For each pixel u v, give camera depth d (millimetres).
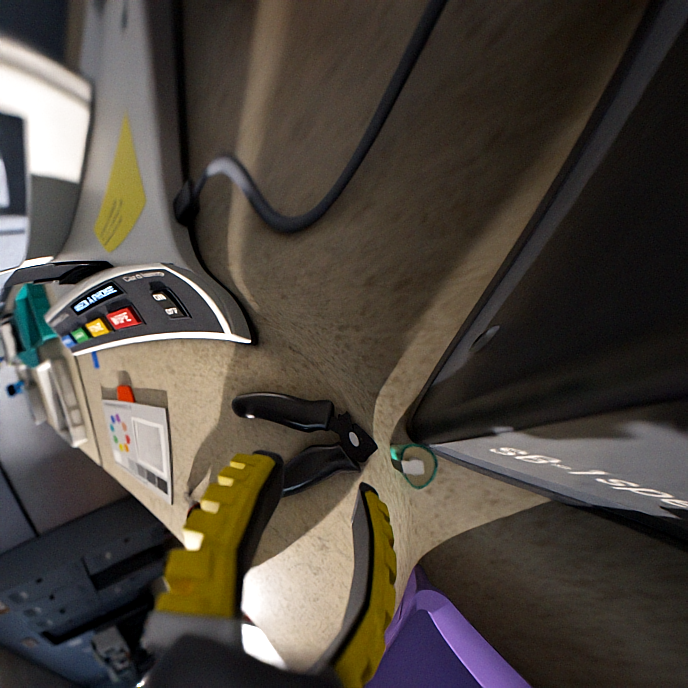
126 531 1949
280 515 132
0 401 1237
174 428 198
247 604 213
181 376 146
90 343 177
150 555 2489
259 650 443
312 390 55
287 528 130
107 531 1994
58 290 125
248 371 89
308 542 115
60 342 304
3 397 1223
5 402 1257
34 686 3748
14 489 1759
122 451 337
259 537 66
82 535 2025
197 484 212
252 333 56
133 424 261
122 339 136
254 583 190
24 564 1941
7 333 545
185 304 56
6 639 3260
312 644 130
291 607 150
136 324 104
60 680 5420
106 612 4103
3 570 1948
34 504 1937
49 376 461
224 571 50
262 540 160
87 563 1971
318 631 122
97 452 465
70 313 136
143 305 78
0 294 260
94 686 7288
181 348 122
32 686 3668
